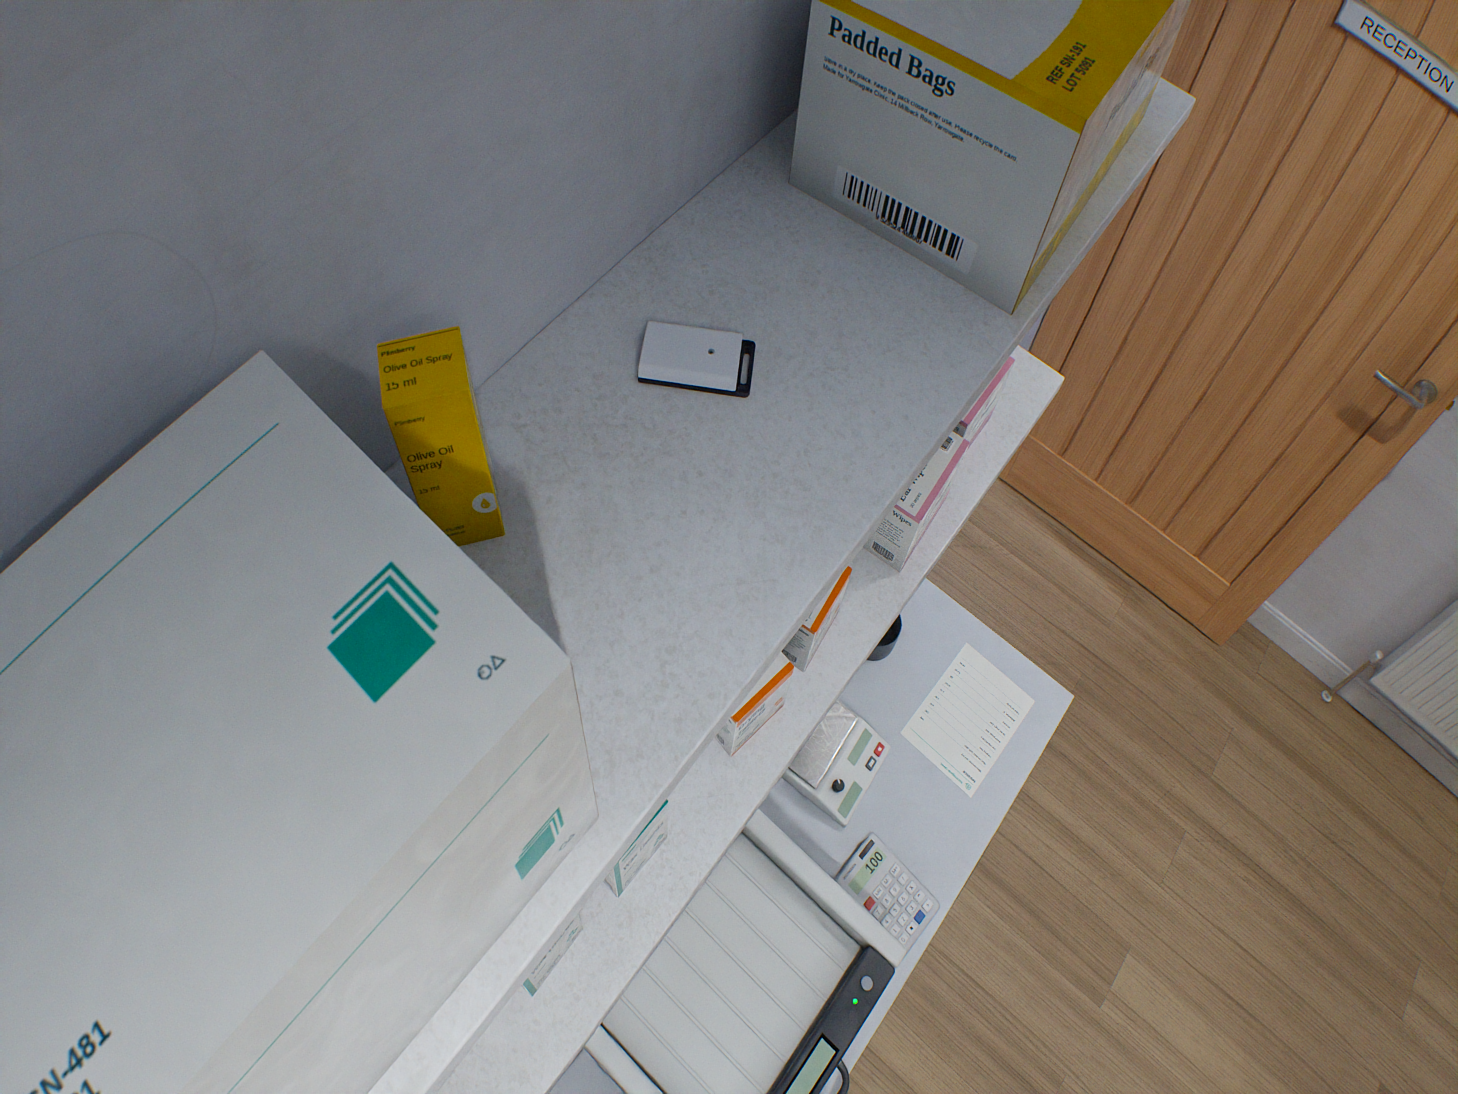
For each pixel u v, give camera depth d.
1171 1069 2.036
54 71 0.272
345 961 0.289
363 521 0.328
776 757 0.823
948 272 0.615
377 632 0.308
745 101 0.637
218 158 0.343
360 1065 0.359
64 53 0.271
